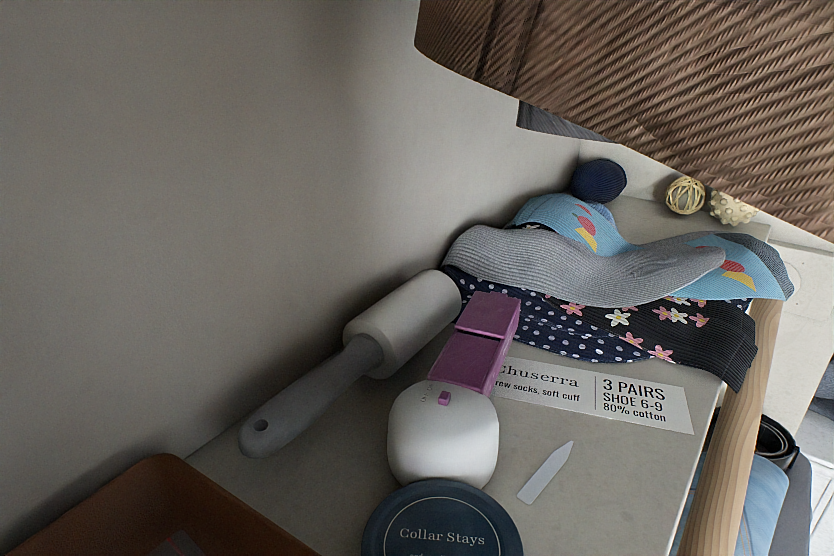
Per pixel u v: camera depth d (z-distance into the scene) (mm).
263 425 330
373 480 332
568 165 800
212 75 287
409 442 303
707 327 462
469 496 292
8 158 223
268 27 308
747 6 60
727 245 617
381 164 429
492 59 96
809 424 880
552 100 85
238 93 304
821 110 56
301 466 341
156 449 327
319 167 373
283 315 385
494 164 596
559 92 84
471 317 399
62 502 286
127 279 281
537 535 300
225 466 340
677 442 363
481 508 285
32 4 215
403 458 309
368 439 362
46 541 260
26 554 253
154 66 261
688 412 387
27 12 214
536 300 507
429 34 122
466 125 522
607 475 337
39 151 231
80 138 243
